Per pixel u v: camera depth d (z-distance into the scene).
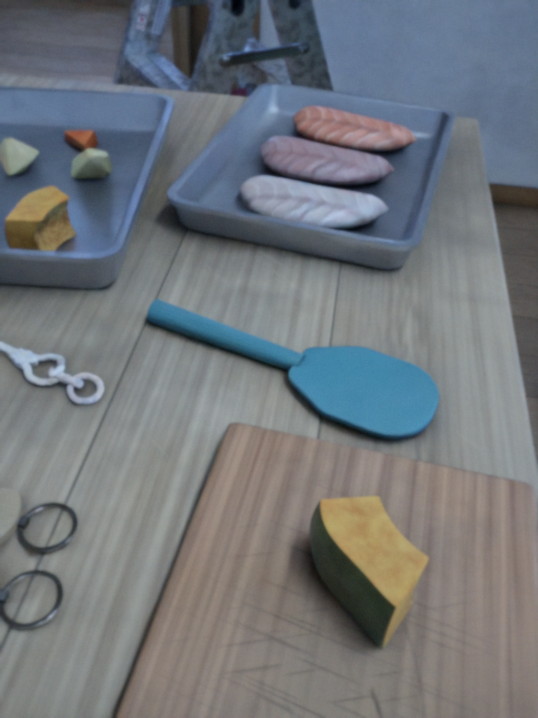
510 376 0.461
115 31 3.479
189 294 0.515
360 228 0.584
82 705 0.299
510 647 0.304
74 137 0.667
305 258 0.554
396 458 0.380
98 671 0.310
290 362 0.447
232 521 0.347
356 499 0.314
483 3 1.947
